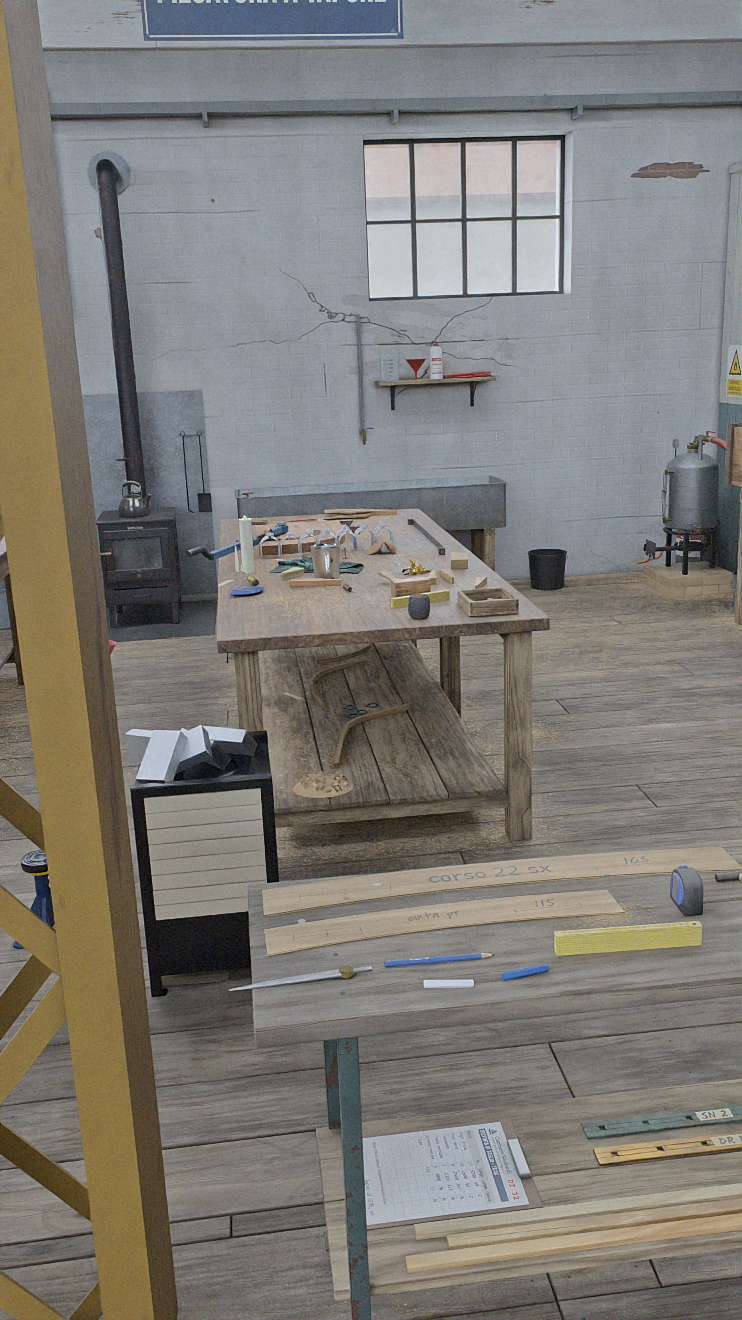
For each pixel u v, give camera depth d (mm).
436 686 5034
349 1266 1743
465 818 4119
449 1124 2129
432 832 4013
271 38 2838
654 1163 2012
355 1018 1612
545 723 5089
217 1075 2728
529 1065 2716
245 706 3658
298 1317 2049
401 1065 2735
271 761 4208
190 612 7504
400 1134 2102
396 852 3868
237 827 2966
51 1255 2213
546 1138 2083
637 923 1828
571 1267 1822
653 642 6338
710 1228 1851
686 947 1753
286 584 4335
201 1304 2085
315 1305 2072
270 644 3572
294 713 4745
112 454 7509
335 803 3802
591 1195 1943
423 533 5326
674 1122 2104
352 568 4561
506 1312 2042
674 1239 1845
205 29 2814
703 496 7293
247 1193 2348
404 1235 1873
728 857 2035
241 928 3050
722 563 8056
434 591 4110
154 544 7477
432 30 2882
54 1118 2602
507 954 1752
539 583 7735
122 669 6234
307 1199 2324
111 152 7020
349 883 1994
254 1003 1651
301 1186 2360
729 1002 2939
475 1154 2044
